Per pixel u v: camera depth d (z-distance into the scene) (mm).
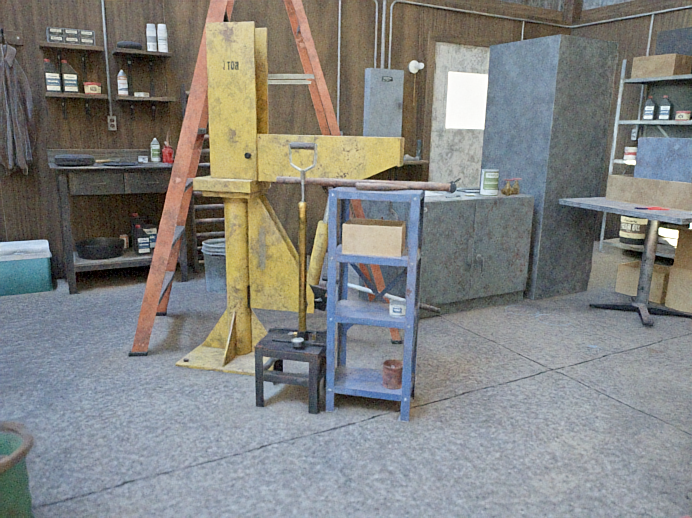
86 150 4277
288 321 3558
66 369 2797
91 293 4056
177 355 2996
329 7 4998
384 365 2389
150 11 4311
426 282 3604
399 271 3598
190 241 4836
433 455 2124
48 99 4107
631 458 2132
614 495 1911
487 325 3563
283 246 2803
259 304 2904
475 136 6114
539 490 1930
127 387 2620
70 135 4225
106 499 1836
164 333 3308
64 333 3274
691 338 3411
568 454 2150
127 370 2800
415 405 2507
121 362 2893
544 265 4093
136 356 2972
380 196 2180
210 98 2678
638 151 3798
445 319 3660
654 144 3684
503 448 2181
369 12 5196
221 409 2435
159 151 4451
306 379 2387
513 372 2874
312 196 5309
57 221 4305
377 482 1954
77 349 3047
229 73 2630
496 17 5910
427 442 2212
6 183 4091
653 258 3767
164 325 3440
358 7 5132
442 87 5770
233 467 2023
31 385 2619
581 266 4298
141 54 4186
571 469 2054
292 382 2405
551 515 1805
